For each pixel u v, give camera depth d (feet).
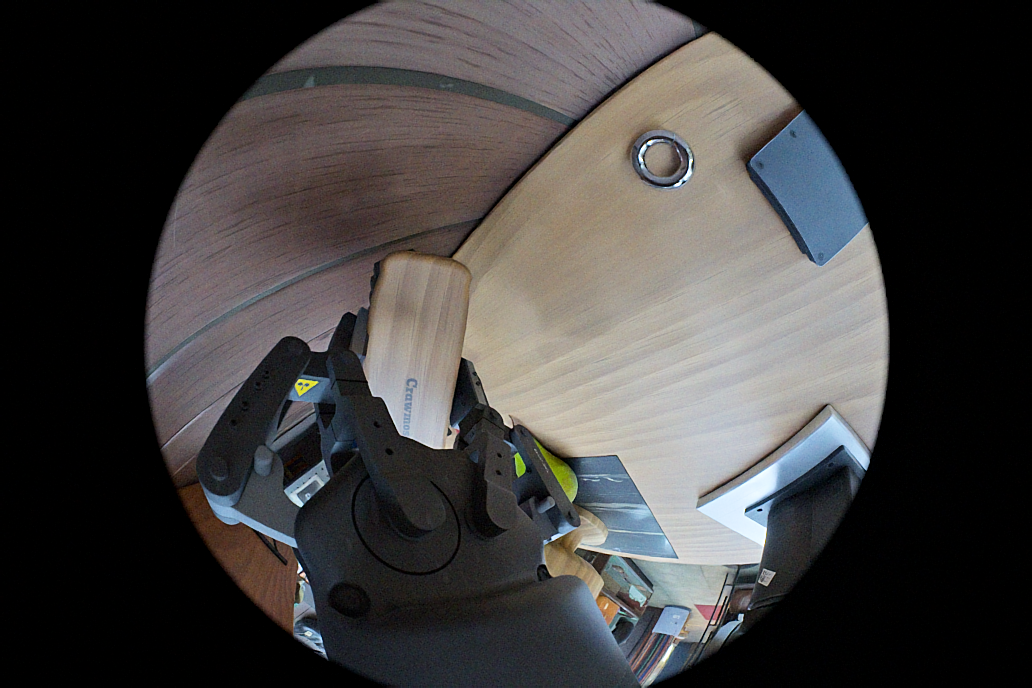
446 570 0.171
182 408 0.247
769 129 0.189
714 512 0.524
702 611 6.328
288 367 0.204
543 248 0.540
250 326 0.315
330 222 0.282
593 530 0.907
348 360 0.271
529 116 0.312
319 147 0.167
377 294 0.331
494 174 0.440
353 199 0.275
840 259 0.199
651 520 0.745
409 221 0.424
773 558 0.262
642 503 0.730
